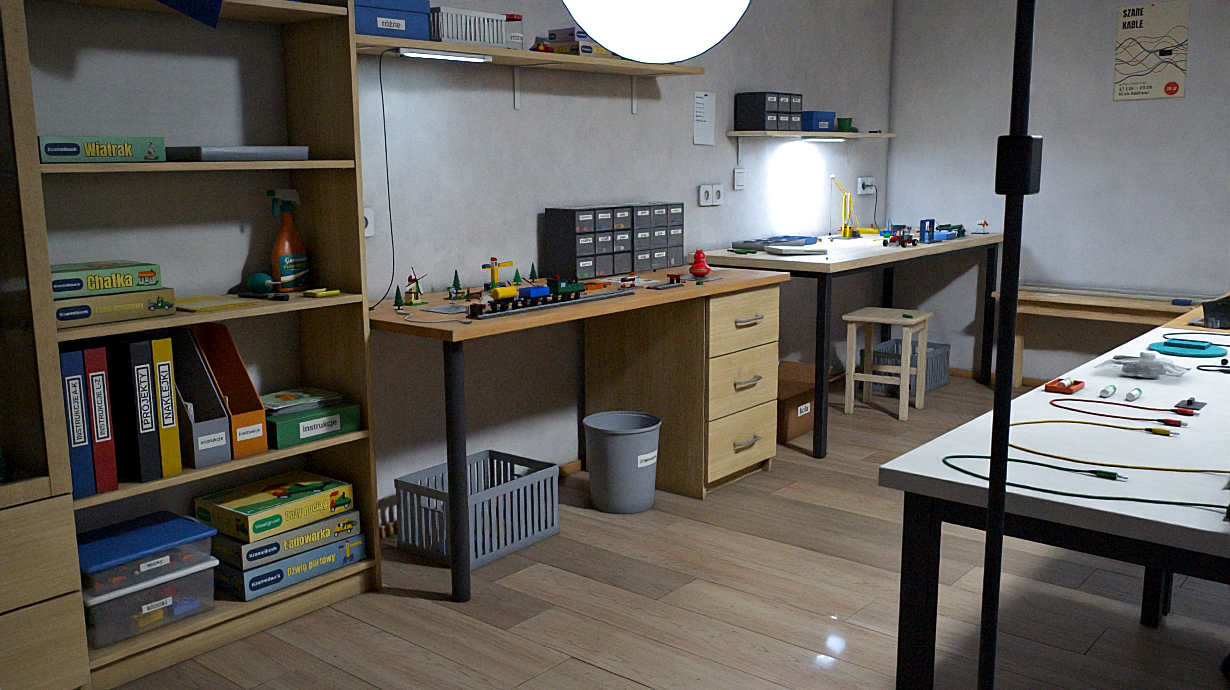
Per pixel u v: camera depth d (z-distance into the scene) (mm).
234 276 2794
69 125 2435
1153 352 2137
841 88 5212
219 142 2720
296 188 2876
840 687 2361
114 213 2535
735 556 3131
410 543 3167
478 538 3045
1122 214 4982
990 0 5228
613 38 856
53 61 2394
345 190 2741
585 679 2407
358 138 2695
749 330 3706
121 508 2628
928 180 5558
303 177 2849
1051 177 5162
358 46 2847
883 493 3697
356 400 2838
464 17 3053
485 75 3426
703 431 3592
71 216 2460
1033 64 5142
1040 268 5256
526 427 3753
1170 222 4857
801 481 3838
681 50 840
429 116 3269
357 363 2812
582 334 3930
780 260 4069
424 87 3242
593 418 3628
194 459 2471
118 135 2523
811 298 5211
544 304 2964
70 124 2437
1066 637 2596
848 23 5195
